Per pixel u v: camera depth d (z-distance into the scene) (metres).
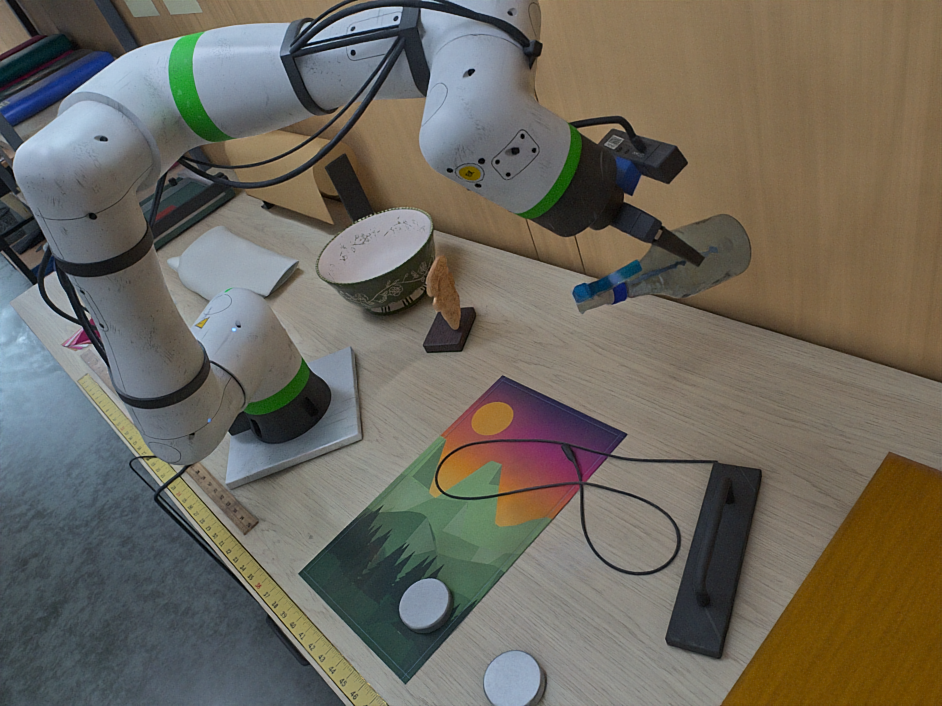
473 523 0.996
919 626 0.719
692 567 0.830
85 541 2.632
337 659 0.908
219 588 2.258
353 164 1.628
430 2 0.664
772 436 0.944
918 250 0.834
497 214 1.428
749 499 0.870
